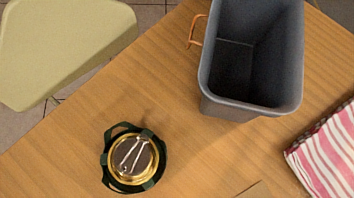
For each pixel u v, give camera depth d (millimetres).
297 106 280
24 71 491
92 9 498
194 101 423
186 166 382
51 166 368
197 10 494
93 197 357
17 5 393
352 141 403
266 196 372
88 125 395
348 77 463
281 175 387
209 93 280
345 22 657
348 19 645
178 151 390
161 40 463
